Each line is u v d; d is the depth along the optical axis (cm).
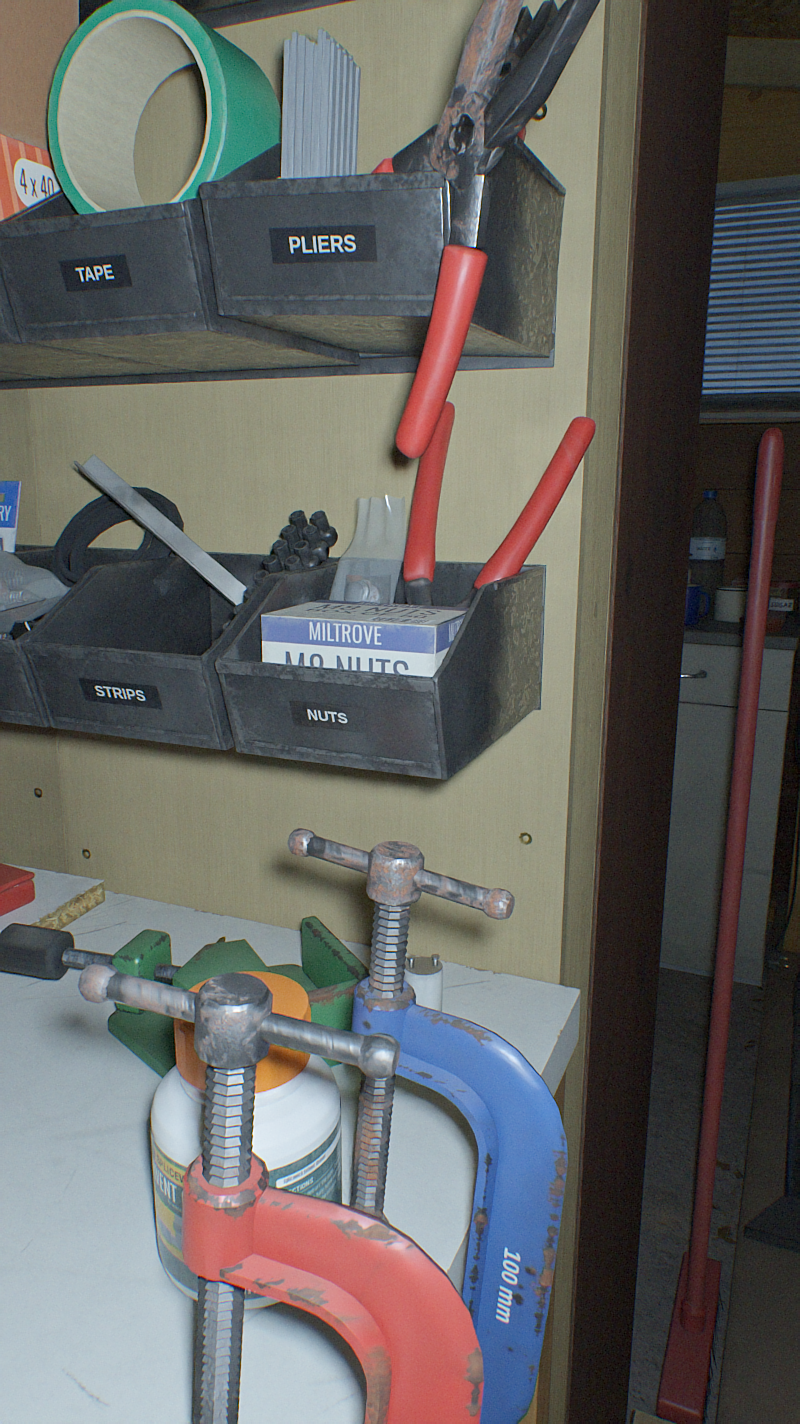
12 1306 33.9
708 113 77.1
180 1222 33.2
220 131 38.6
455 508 52.0
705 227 81.8
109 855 67.2
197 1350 26.2
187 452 57.8
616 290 52.5
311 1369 31.5
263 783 60.7
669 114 61.5
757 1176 163.2
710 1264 144.3
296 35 37.7
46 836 69.2
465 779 55.2
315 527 50.0
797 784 273.3
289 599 45.4
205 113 52.8
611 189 49.2
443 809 56.1
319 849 33.7
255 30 50.7
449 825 56.2
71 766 66.8
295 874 61.3
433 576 48.1
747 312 244.9
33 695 46.2
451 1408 24.1
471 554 52.2
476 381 50.1
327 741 40.5
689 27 65.2
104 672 43.5
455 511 52.0
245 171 38.4
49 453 61.8
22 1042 49.6
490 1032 32.1
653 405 66.3
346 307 36.4
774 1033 205.1
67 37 44.8
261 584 44.7
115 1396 30.6
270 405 55.0
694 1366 127.8
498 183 37.1
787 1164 161.8
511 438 50.0
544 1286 32.7
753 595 109.9
